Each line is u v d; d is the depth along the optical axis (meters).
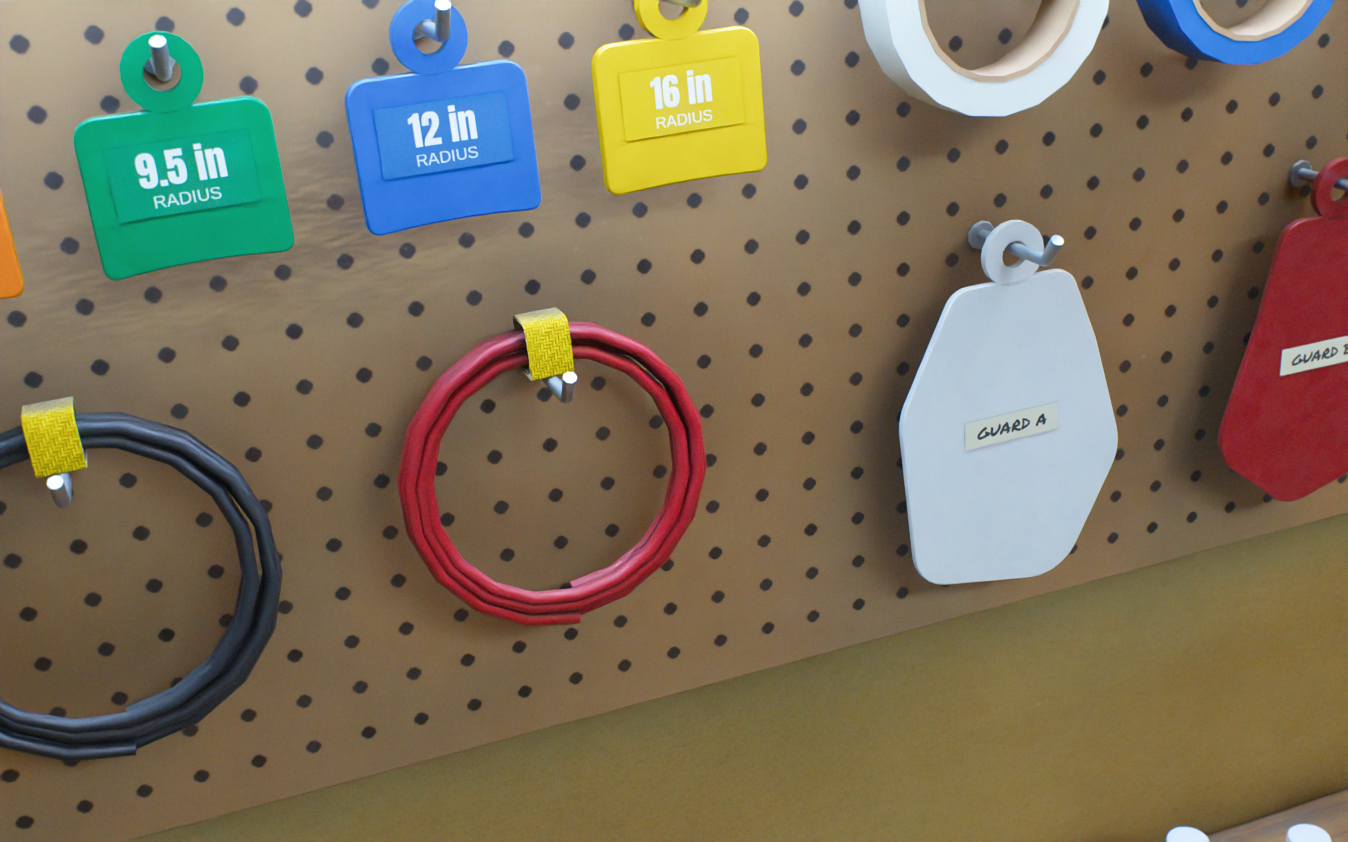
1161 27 0.664
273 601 0.625
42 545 0.621
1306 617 0.932
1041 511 0.752
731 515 0.731
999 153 0.702
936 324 0.727
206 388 0.618
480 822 0.780
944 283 0.720
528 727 0.739
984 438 0.723
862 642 0.790
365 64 0.589
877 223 0.695
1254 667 0.934
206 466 0.598
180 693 0.624
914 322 0.723
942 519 0.733
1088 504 0.761
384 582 0.681
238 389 0.623
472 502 0.680
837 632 0.782
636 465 0.702
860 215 0.690
